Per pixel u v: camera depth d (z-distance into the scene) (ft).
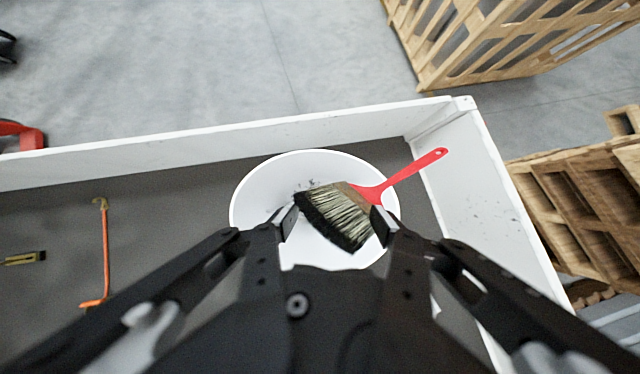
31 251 1.846
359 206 0.421
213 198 1.977
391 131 1.896
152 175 2.017
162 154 1.543
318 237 1.410
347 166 1.059
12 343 1.689
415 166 0.508
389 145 2.126
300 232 1.491
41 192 1.964
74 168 1.558
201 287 0.191
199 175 2.024
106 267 1.807
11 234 1.876
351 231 0.340
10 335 1.701
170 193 1.981
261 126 1.284
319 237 1.408
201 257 0.190
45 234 1.880
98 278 1.806
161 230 1.904
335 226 0.340
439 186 1.870
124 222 1.915
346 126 1.543
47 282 1.793
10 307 1.746
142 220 1.921
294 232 1.427
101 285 1.795
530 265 1.192
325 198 0.408
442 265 0.212
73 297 1.770
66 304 1.758
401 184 2.037
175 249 1.869
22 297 1.764
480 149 1.324
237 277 1.826
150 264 1.838
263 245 0.195
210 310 1.765
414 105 1.328
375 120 1.506
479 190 1.421
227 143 1.517
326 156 0.955
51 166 1.433
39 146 5.149
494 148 1.267
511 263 1.318
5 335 1.701
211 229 1.913
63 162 1.389
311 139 1.755
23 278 1.797
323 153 0.900
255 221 1.031
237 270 1.839
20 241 1.864
